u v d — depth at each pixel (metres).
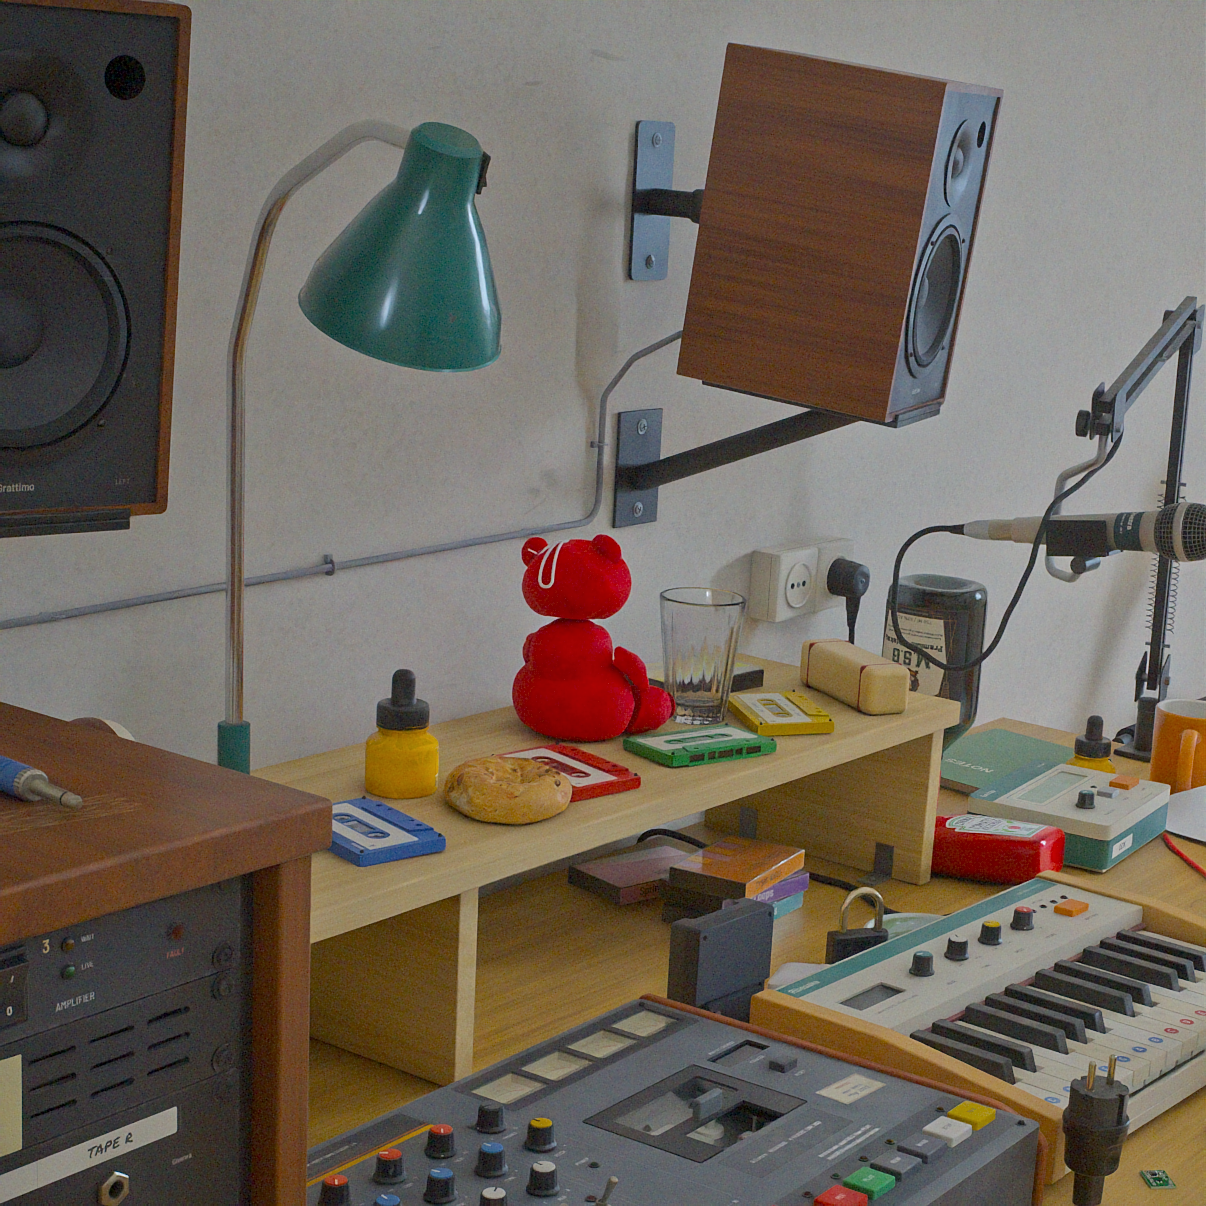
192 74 1.534
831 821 2.071
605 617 1.773
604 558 1.758
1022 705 2.733
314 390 1.685
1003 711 2.696
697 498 2.106
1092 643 2.856
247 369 1.628
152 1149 0.930
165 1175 0.939
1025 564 2.664
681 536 2.097
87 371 1.192
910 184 1.776
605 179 1.906
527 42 1.794
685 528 2.100
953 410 2.455
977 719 2.646
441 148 1.310
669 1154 1.322
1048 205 2.532
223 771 0.971
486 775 1.588
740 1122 1.426
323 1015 1.605
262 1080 0.971
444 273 1.331
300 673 1.734
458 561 1.854
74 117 1.135
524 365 1.871
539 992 1.730
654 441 2.028
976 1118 1.385
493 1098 1.395
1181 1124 1.581
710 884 1.862
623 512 2.013
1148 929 1.821
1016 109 2.432
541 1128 1.310
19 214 1.133
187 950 0.923
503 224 1.815
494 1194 1.226
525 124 1.812
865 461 2.331
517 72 1.792
